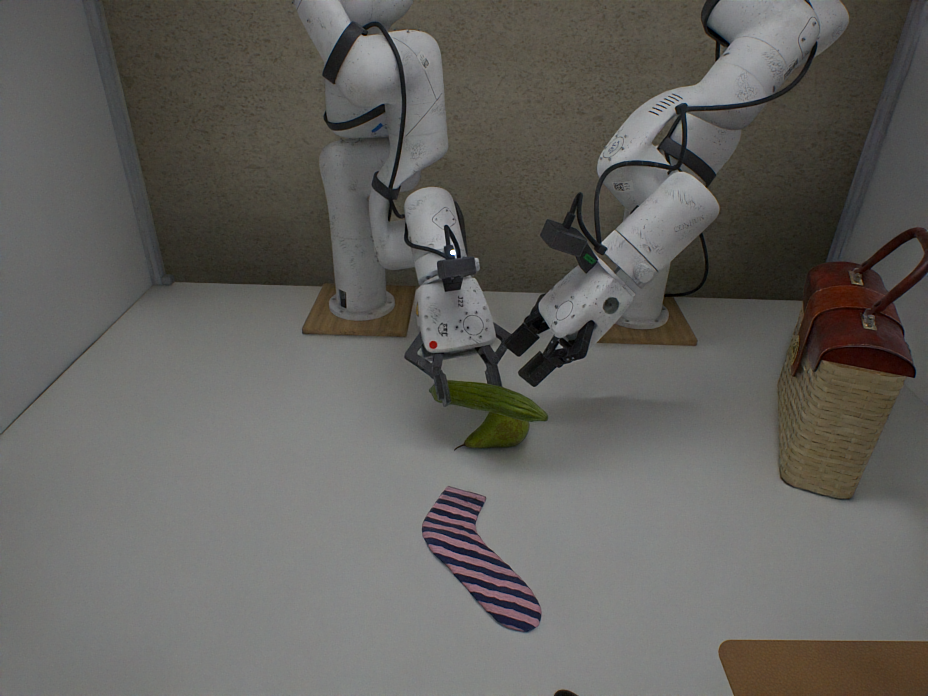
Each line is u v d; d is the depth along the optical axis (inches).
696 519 31.74
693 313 50.47
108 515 31.27
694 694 24.14
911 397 41.12
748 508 32.45
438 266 33.02
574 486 33.58
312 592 27.69
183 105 55.09
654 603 27.53
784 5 31.32
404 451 35.71
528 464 34.98
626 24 50.19
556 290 32.89
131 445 35.74
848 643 25.96
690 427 38.04
